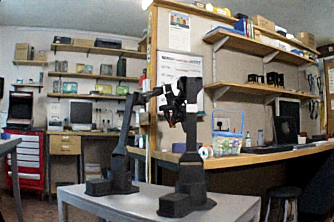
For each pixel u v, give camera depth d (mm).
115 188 1211
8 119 3162
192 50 2144
